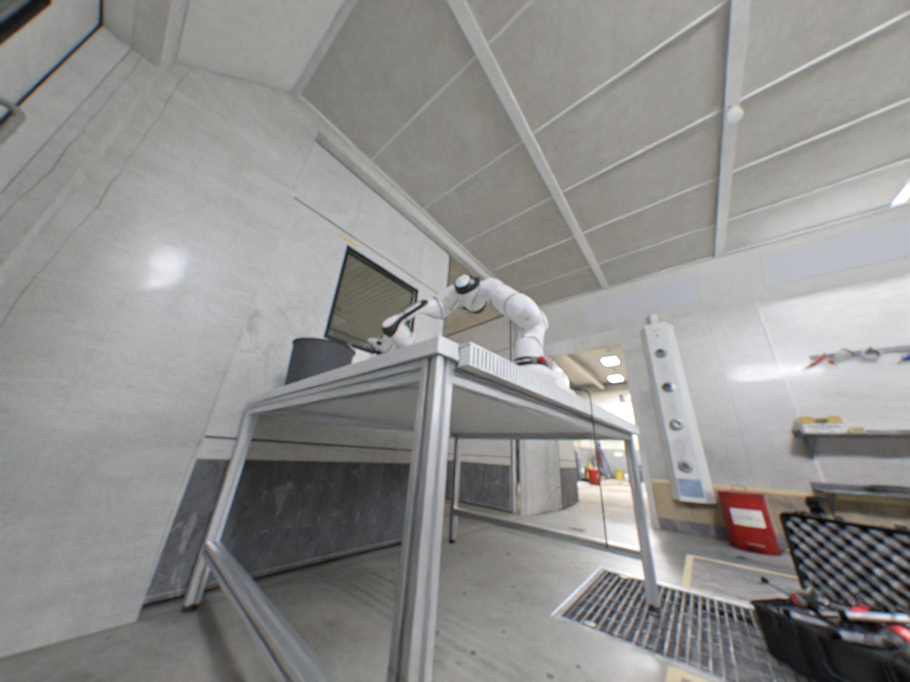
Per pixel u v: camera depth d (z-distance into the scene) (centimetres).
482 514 190.2
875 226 237.5
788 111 173.3
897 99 164.9
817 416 245.6
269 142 161.5
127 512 97.9
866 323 245.2
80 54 102.7
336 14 144.5
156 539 101.9
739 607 131.5
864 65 152.1
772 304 286.8
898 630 78.7
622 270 323.7
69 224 99.7
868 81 158.2
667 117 179.8
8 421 83.9
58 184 93.2
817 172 207.1
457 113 184.3
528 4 137.9
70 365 94.3
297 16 137.5
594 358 1027.3
